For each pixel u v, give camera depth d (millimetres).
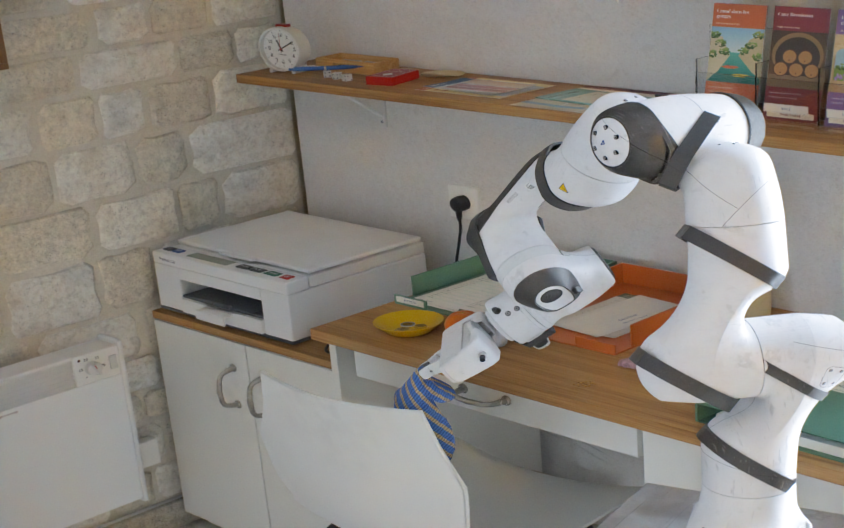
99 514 3378
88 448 3321
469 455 2936
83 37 3226
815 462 2208
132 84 3333
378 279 3268
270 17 3538
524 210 2244
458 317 2774
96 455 3339
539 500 2744
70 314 3339
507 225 2250
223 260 3281
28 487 3241
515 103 2863
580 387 2535
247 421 3324
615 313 2860
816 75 2525
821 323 1907
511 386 2575
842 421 2258
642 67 2906
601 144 1894
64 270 3316
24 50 3134
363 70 3259
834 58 2497
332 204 3647
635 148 1866
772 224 1856
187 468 3552
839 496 2228
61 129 3231
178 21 3362
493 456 2966
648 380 1892
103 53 3264
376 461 2440
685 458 2406
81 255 3329
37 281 3274
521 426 3321
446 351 2327
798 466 2222
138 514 3570
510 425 3297
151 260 3464
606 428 2530
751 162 1845
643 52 2893
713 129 1905
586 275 2259
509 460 3319
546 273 2200
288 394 2498
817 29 2512
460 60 3217
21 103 3168
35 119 3197
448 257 3436
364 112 3468
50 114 3208
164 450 3594
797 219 2782
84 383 3277
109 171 3329
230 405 3304
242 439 3359
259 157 3589
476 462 2910
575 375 2588
